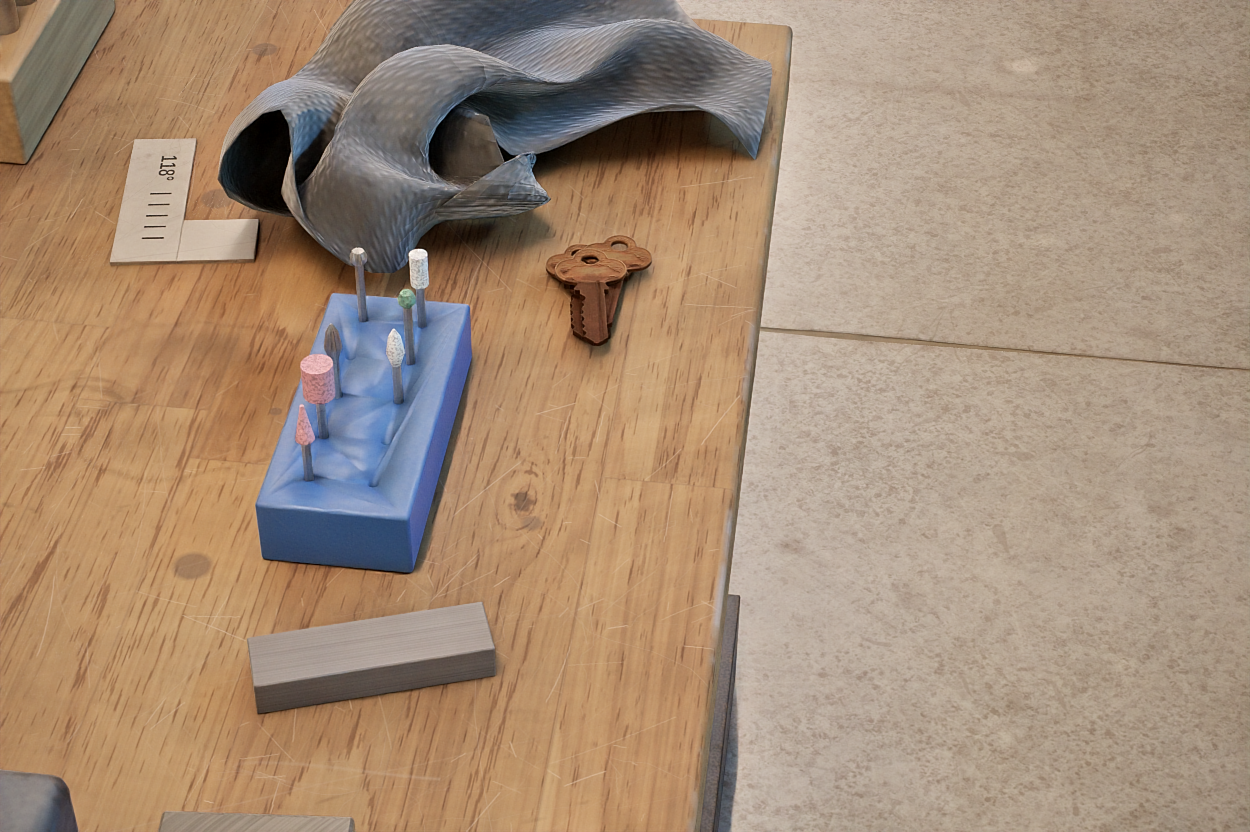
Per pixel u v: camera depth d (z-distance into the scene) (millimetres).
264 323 784
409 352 727
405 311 716
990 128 2457
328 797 622
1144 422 2080
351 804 621
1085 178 2385
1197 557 1943
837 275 2247
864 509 1984
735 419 749
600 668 661
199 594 682
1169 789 1744
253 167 825
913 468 2026
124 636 668
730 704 1743
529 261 814
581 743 639
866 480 2013
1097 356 2156
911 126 2457
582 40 870
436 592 684
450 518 710
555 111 873
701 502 717
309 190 786
